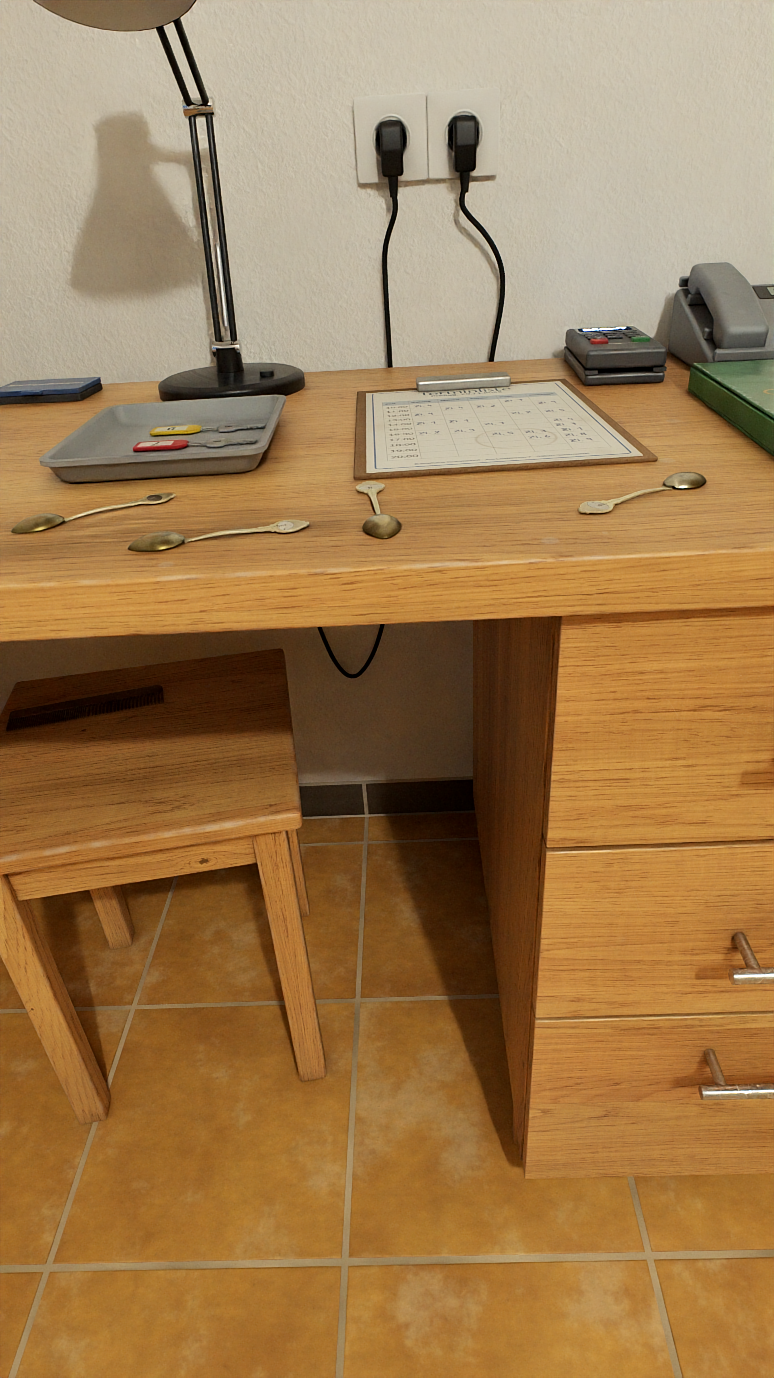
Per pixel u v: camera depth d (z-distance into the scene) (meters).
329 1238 0.834
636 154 0.897
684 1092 0.740
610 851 0.580
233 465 0.612
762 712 0.515
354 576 0.449
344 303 0.979
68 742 0.862
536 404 0.756
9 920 0.769
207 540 0.497
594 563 0.444
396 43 0.846
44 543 0.508
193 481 0.610
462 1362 0.738
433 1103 0.953
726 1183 0.859
